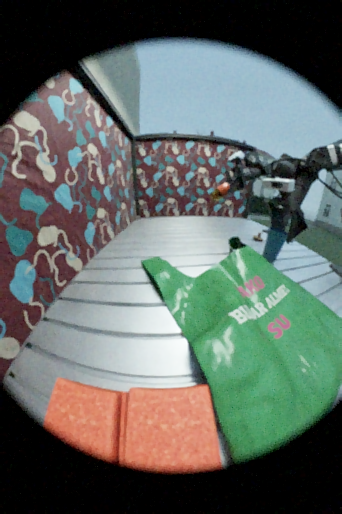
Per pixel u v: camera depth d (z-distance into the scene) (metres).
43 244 0.151
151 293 0.214
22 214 0.099
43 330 0.109
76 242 0.254
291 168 0.176
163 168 0.708
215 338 0.096
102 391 0.051
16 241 0.093
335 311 0.121
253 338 0.092
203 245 0.406
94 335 0.129
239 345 0.086
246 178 0.387
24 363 0.052
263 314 0.155
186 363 0.108
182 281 0.234
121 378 0.092
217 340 0.093
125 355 0.113
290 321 0.129
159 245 0.410
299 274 0.237
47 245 0.161
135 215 0.820
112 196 0.450
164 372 0.098
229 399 0.050
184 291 0.216
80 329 0.142
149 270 0.247
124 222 0.612
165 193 0.806
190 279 0.244
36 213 0.128
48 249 0.164
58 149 0.135
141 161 0.667
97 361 0.098
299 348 0.088
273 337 0.118
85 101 0.129
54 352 0.088
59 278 0.190
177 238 0.468
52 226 0.171
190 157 0.676
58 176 0.161
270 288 0.195
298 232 0.228
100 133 0.261
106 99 0.181
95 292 0.207
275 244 0.272
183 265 0.300
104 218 0.400
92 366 0.091
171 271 0.244
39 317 0.121
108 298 0.197
